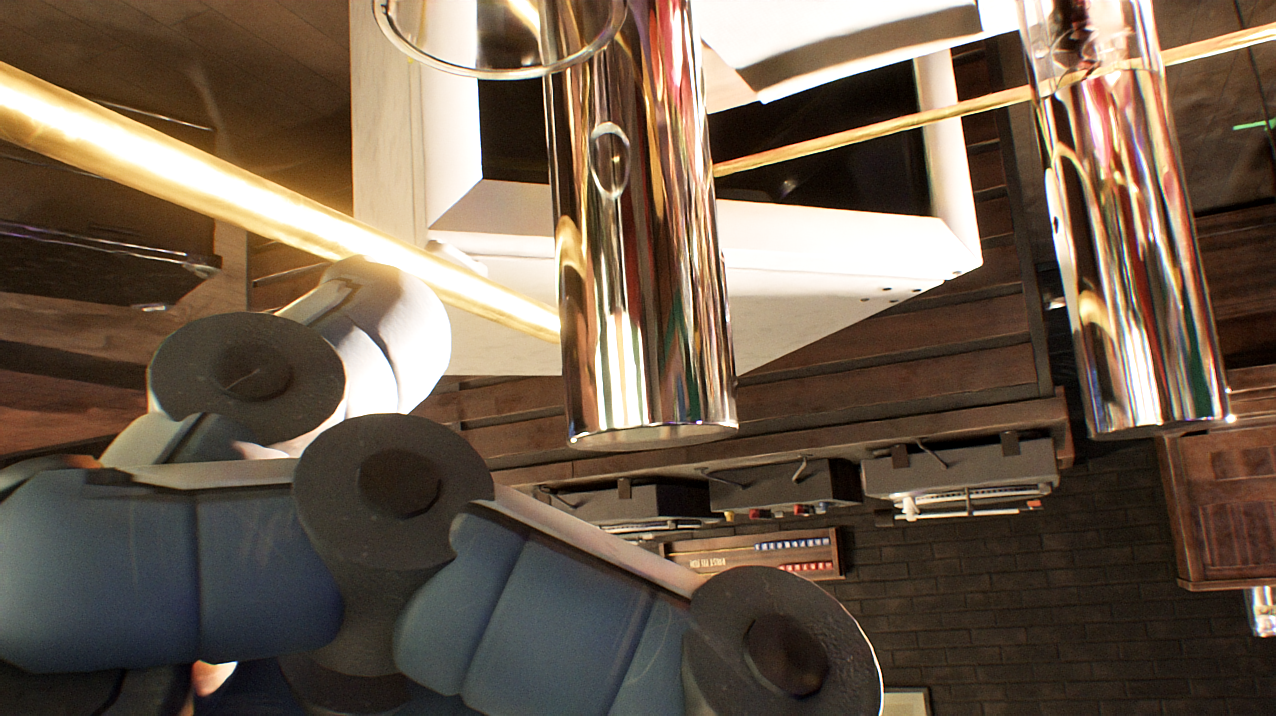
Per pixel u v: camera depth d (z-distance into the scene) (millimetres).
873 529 4016
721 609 76
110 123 310
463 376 2118
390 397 104
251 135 2268
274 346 95
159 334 3882
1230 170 3019
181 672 69
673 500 2066
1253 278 3282
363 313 103
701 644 73
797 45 492
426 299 110
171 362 90
